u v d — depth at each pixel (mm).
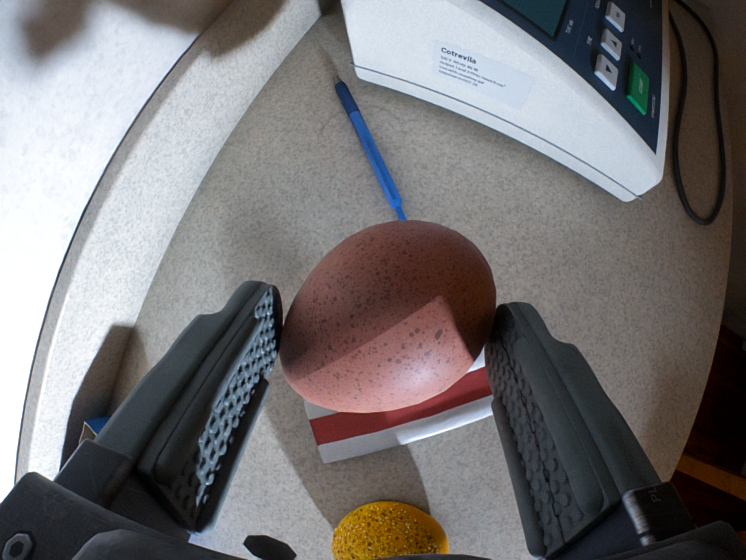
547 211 202
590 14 137
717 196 184
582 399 56
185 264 226
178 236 230
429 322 77
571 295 191
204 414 53
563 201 201
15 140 99
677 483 817
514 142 212
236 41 188
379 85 231
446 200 211
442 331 78
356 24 167
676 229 187
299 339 90
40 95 101
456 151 215
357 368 82
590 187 200
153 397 51
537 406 66
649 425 169
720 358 869
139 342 221
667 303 180
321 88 237
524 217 203
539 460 60
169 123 177
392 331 77
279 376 205
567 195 202
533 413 68
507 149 212
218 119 218
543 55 129
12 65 80
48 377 150
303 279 213
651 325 180
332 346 83
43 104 105
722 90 197
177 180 210
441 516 179
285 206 223
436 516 179
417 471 186
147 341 220
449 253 84
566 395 58
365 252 86
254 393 84
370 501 186
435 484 183
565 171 204
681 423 164
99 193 159
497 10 124
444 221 209
